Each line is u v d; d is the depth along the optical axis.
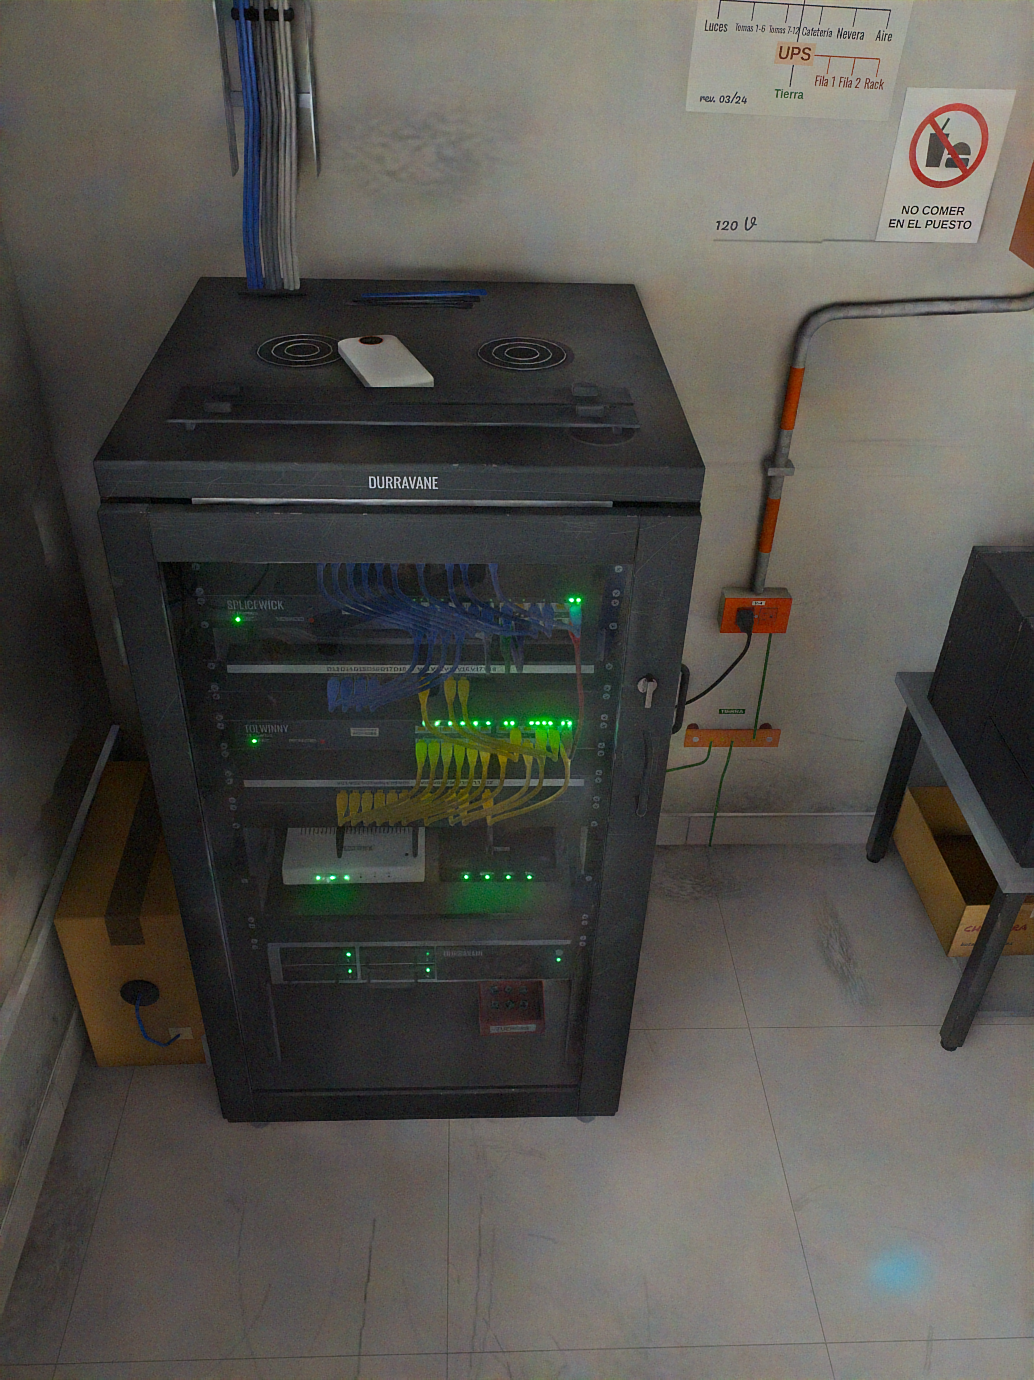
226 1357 1.545
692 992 2.058
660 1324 1.596
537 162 1.581
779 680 2.129
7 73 1.493
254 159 1.496
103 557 1.922
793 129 1.569
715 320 1.722
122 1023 1.833
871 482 1.893
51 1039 1.796
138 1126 1.815
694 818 2.317
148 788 1.918
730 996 2.053
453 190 1.599
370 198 1.601
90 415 1.773
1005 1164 1.805
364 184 1.590
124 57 1.487
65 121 1.529
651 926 2.180
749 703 2.158
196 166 1.568
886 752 2.243
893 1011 2.037
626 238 1.646
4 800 1.609
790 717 2.182
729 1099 1.885
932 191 1.622
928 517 1.936
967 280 1.701
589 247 1.652
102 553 1.917
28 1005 1.699
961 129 1.575
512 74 1.516
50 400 1.757
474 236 1.637
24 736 1.683
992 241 1.668
